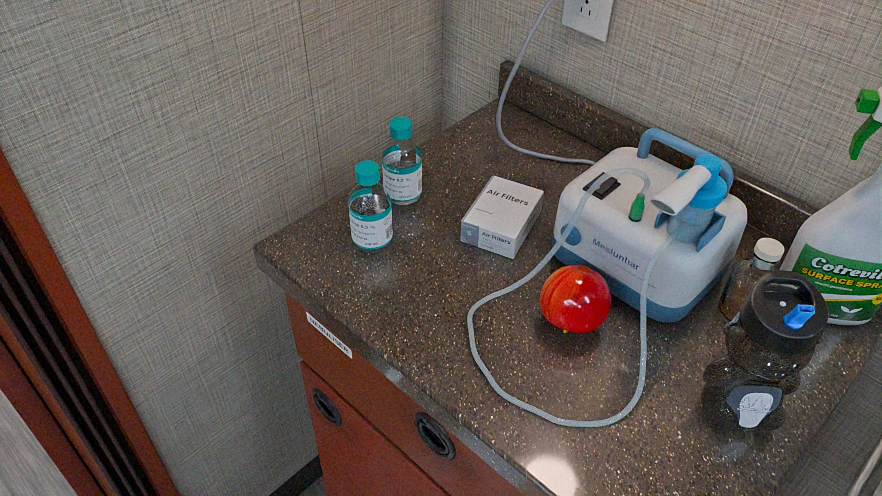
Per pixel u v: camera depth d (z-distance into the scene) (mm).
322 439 1145
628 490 661
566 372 753
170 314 1036
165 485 1209
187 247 996
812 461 1063
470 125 1062
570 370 755
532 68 1060
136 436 1096
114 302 952
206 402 1196
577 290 743
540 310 812
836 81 764
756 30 797
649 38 896
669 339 784
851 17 722
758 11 785
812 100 792
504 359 764
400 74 1136
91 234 875
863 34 723
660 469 676
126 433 1077
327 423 1082
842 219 717
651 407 723
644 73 927
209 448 1267
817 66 770
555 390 737
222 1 845
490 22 1073
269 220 1087
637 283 777
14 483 1607
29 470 1629
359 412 973
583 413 718
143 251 944
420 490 940
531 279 845
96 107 798
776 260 735
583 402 727
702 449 691
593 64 978
